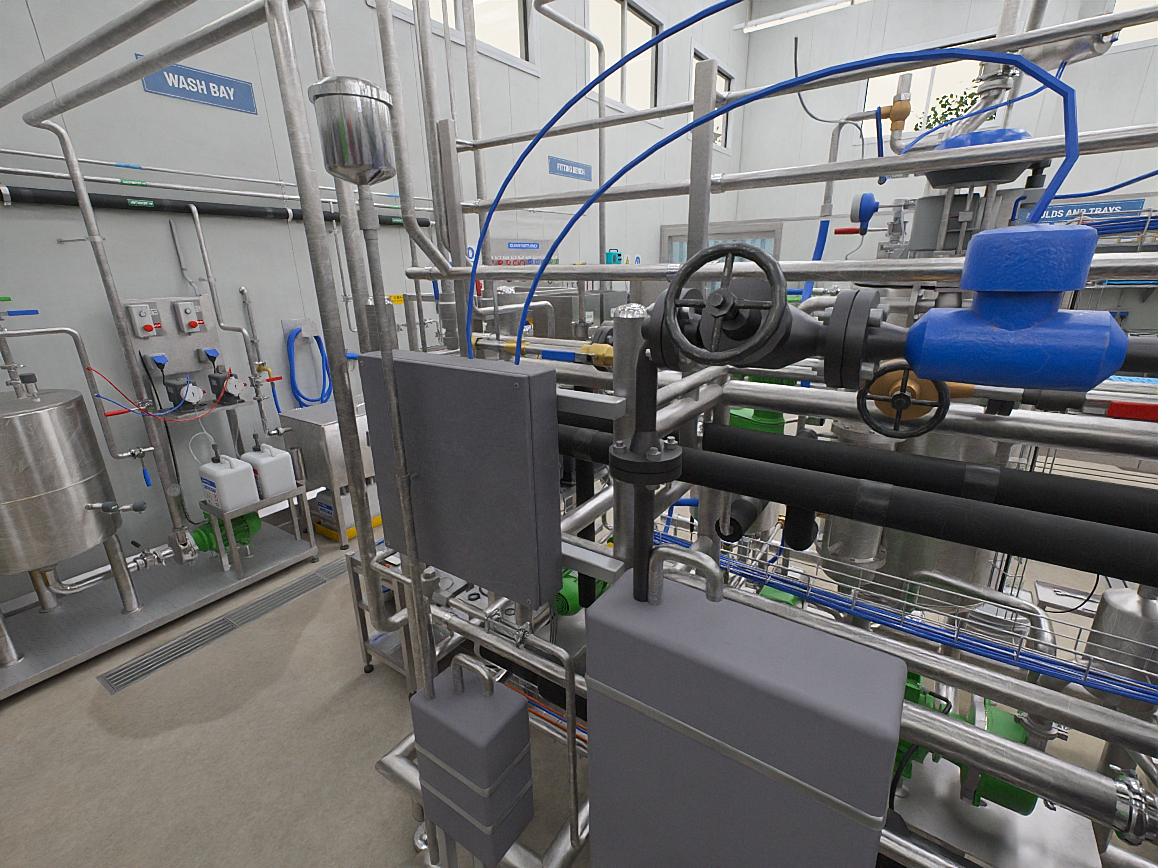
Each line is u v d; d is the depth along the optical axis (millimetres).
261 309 3590
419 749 1178
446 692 1164
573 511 1298
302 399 3912
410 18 4150
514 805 1166
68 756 2108
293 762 2044
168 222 3116
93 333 2927
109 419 3037
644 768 798
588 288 6693
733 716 681
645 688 754
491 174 5082
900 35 8500
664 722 748
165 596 2912
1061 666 1115
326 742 2123
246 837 1790
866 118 1575
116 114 2875
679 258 8737
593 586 1715
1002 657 1134
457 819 1167
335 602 2987
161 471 2854
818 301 1517
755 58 9658
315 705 2300
